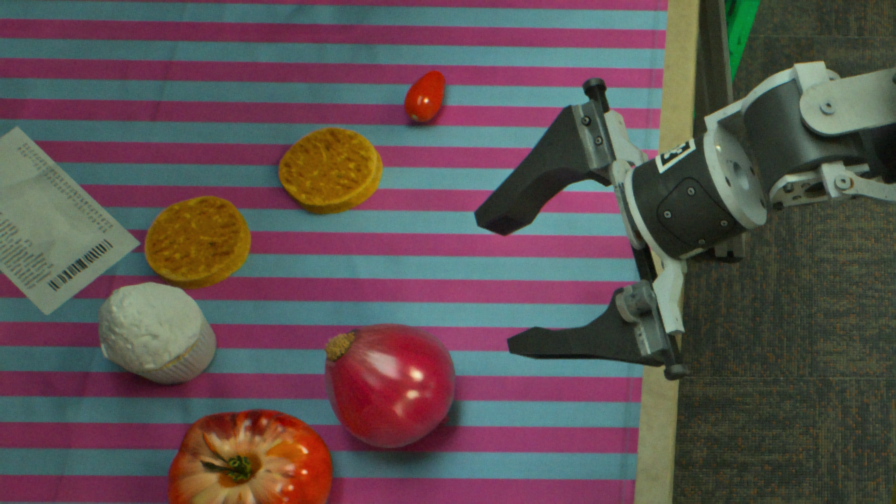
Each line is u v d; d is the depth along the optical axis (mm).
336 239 806
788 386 1663
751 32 1896
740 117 622
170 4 878
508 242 809
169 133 835
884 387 1666
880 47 1891
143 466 741
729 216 609
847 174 585
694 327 1694
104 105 843
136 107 843
